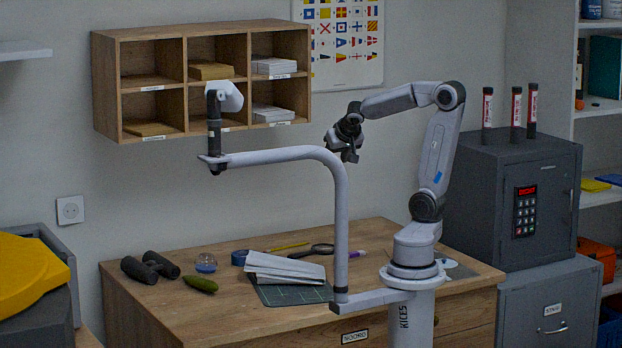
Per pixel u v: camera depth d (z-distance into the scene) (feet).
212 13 10.309
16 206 9.722
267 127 10.918
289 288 9.557
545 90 11.755
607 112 11.779
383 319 9.427
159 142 10.339
